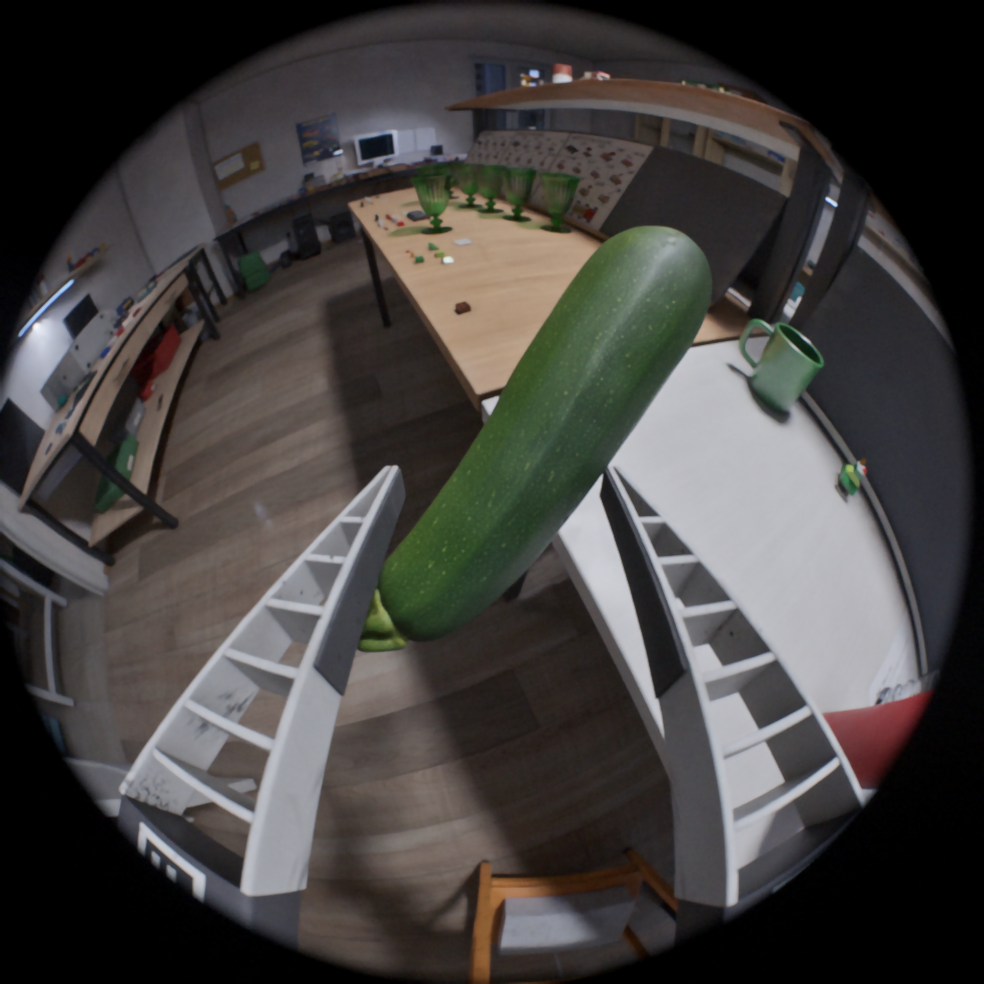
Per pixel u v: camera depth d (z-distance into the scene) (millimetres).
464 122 1973
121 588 904
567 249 535
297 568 69
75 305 592
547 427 88
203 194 1254
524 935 227
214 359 1707
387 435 1252
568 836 559
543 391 90
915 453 152
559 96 424
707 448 284
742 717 161
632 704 763
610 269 86
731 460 277
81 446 513
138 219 930
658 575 63
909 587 151
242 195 1748
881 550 203
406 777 679
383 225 686
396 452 1210
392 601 93
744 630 51
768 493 257
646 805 582
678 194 395
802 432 299
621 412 90
